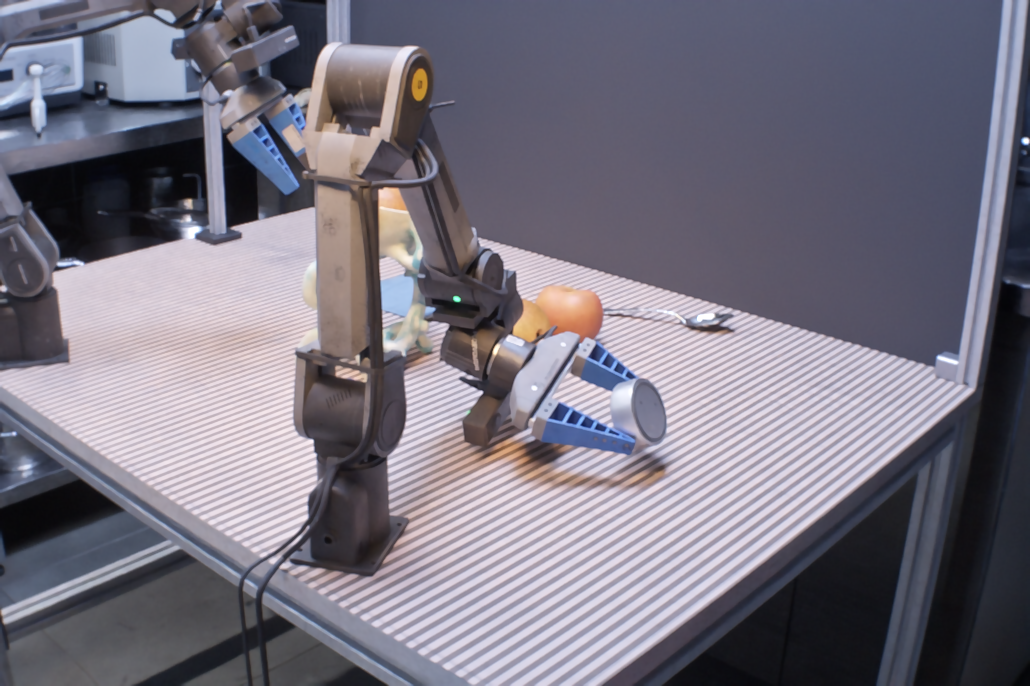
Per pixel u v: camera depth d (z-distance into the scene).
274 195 2.498
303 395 1.010
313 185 2.395
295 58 2.684
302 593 1.002
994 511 1.538
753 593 1.079
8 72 2.338
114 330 1.548
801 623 1.816
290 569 1.015
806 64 1.489
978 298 1.385
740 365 1.473
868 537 1.693
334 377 1.027
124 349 1.485
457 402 1.355
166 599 2.267
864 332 1.532
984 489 1.542
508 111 1.860
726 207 1.632
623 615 0.960
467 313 1.196
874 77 1.429
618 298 1.703
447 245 1.095
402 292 1.676
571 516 1.114
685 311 1.656
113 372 1.414
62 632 2.139
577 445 1.169
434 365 1.456
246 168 3.222
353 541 1.007
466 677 0.879
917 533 1.491
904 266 1.468
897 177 1.444
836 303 1.551
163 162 3.017
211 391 1.368
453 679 0.886
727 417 1.327
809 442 1.268
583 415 1.166
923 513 1.484
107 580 1.931
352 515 0.998
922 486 1.470
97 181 2.722
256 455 1.218
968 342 1.401
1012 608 1.782
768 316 1.630
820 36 1.465
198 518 1.096
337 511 0.999
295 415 1.015
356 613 0.955
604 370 1.223
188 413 1.310
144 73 2.460
